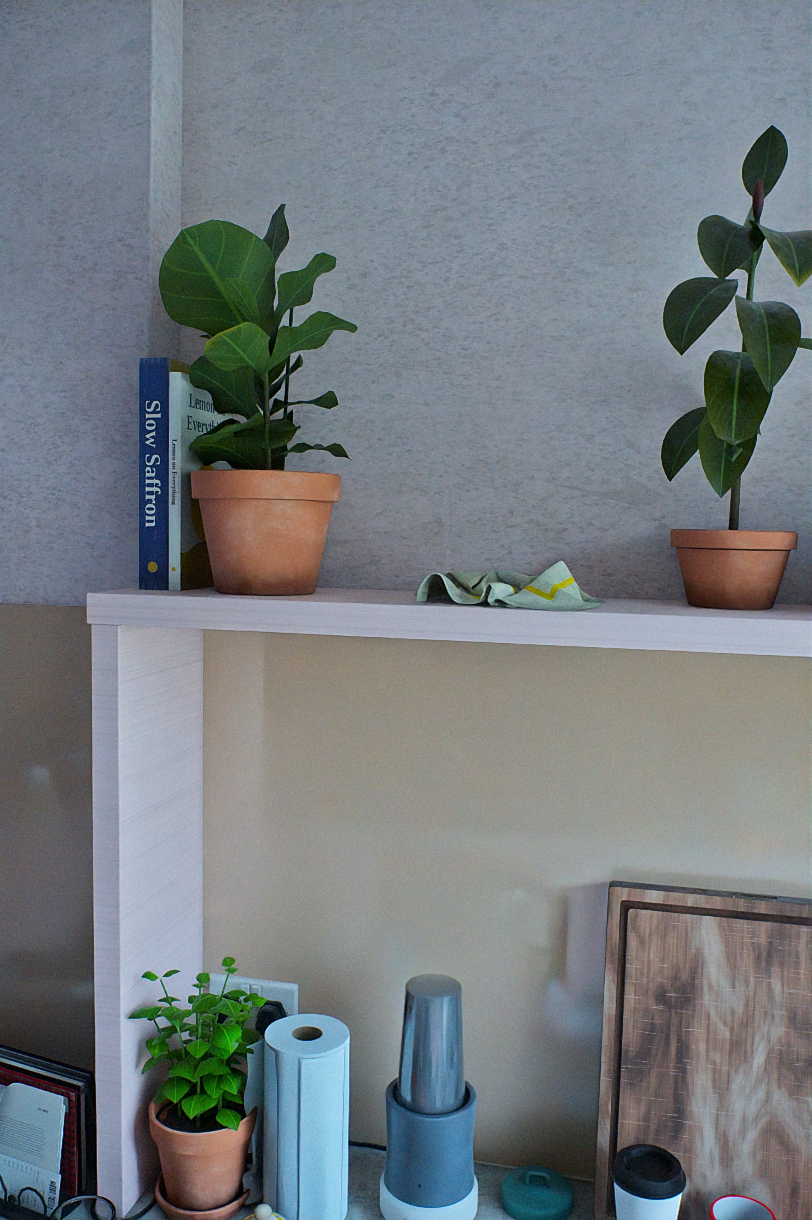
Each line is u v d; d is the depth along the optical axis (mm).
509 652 1467
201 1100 1375
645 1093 1382
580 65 1391
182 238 1274
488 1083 1521
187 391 1393
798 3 1322
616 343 1407
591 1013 1477
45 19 1467
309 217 1495
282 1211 1360
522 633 1200
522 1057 1506
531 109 1410
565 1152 1501
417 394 1476
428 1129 1350
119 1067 1372
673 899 1392
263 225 1512
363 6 1454
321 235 1492
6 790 1567
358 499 1508
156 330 1481
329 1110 1350
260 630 1276
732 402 1115
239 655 1564
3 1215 1382
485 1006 1513
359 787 1534
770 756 1394
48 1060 1477
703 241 1065
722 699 1403
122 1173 1384
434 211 1452
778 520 1374
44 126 1479
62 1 1459
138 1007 1413
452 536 1479
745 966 1365
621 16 1374
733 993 1366
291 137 1492
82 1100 1423
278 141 1497
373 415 1494
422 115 1446
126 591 1364
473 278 1446
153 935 1449
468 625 1214
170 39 1483
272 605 1270
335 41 1467
